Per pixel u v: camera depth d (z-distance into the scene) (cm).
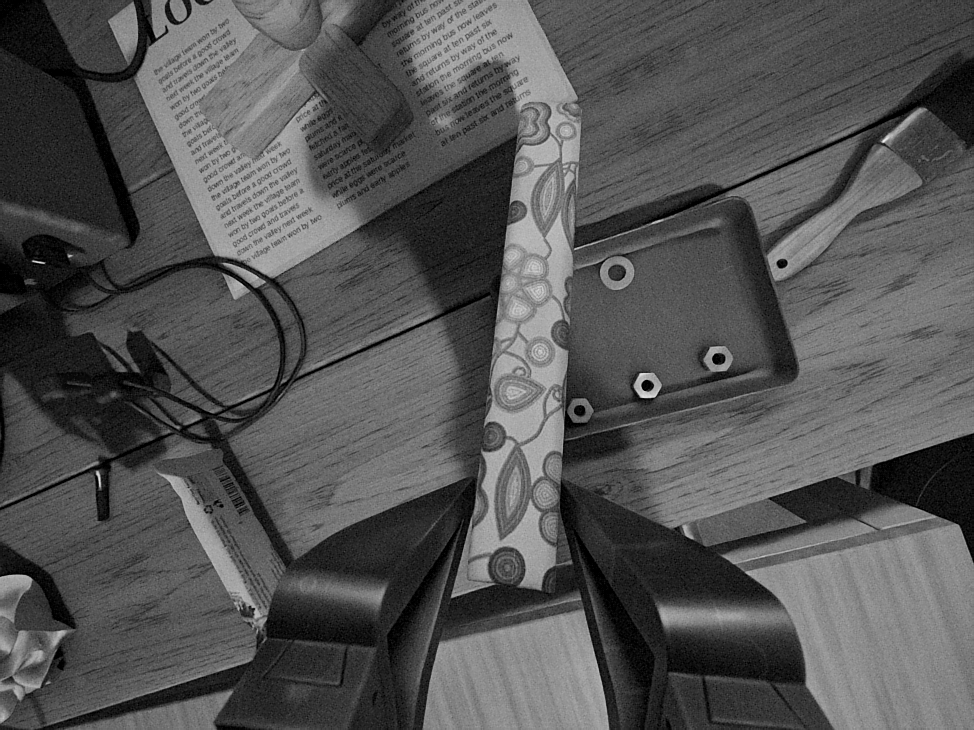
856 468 27.1
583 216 29.5
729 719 5.3
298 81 30.2
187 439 34.5
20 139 28.1
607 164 29.1
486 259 30.7
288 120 32.2
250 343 34.0
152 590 36.1
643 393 27.9
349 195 32.0
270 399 33.1
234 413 34.4
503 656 33.7
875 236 26.6
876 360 26.7
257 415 33.3
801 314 27.3
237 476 34.5
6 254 29.5
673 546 8.0
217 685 39.4
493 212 30.5
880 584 29.2
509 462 12.2
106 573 36.8
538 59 29.4
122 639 36.7
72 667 37.7
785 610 6.0
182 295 35.0
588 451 29.8
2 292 30.2
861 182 25.7
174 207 34.9
